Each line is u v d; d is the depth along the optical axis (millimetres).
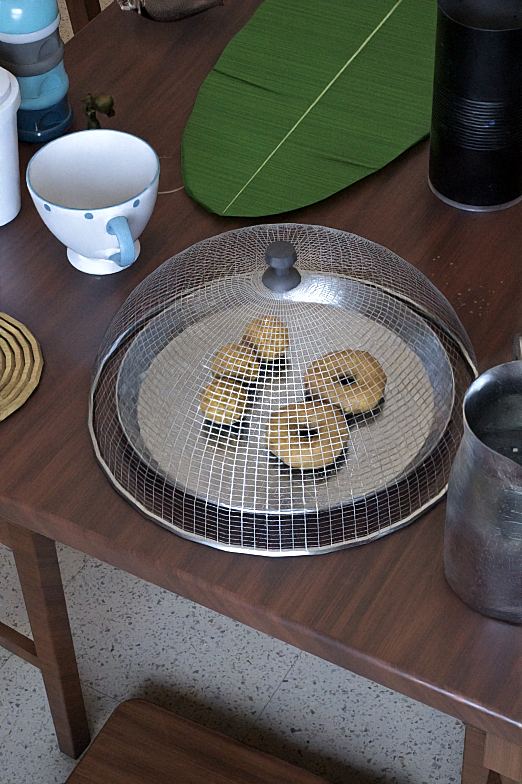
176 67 1699
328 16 1743
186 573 1215
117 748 1906
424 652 1156
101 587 2167
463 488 1117
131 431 1237
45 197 1453
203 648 2090
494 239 1482
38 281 1460
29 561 1699
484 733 1472
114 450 1308
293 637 1187
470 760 1514
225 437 1193
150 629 2115
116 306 1433
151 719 1933
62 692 1870
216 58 1709
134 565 1237
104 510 1262
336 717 2009
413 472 1220
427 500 1259
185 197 1541
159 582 1234
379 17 1738
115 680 2059
